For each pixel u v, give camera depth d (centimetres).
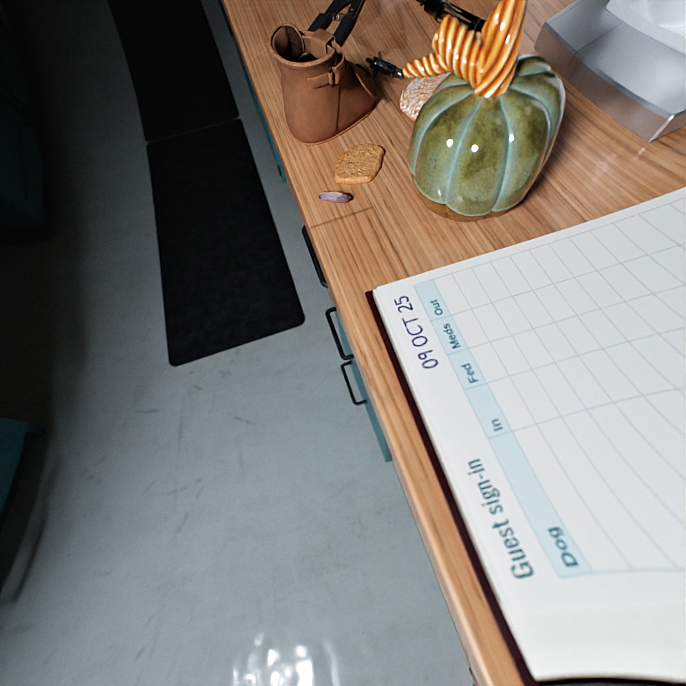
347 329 31.3
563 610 19.9
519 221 33.8
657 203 31.0
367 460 117.0
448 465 23.5
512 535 21.4
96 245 180.1
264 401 131.0
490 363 26.4
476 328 27.8
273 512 113.3
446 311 28.8
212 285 158.2
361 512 110.2
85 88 240.7
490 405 25.0
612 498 21.8
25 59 250.6
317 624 99.2
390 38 50.7
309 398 129.4
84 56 253.7
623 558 20.6
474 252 32.8
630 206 32.9
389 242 34.6
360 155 40.0
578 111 39.2
